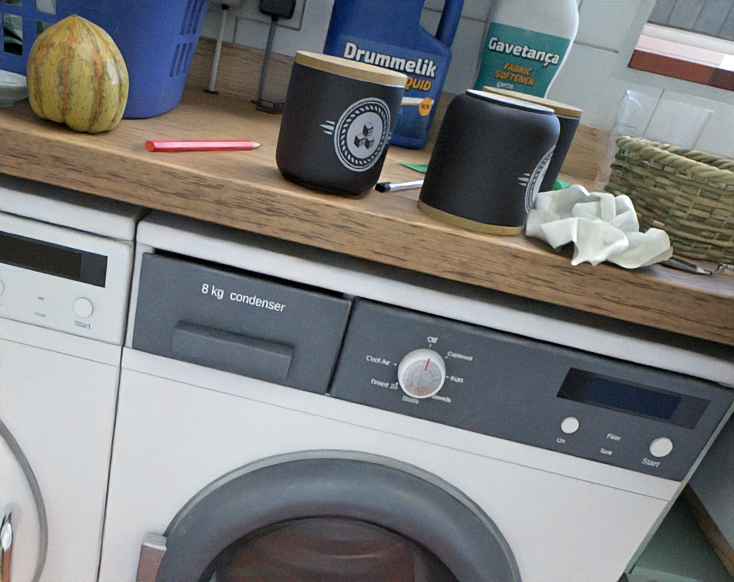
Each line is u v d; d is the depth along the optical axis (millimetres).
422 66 973
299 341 767
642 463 781
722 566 917
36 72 673
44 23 845
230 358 763
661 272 681
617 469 793
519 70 981
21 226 748
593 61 1061
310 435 829
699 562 915
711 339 679
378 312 738
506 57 977
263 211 679
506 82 993
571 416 765
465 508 829
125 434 867
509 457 805
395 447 821
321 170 671
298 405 811
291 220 679
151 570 936
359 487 808
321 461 826
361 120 647
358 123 648
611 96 1080
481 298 731
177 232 730
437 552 838
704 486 934
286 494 824
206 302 761
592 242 655
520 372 748
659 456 770
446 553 833
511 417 776
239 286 746
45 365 834
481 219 672
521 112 628
